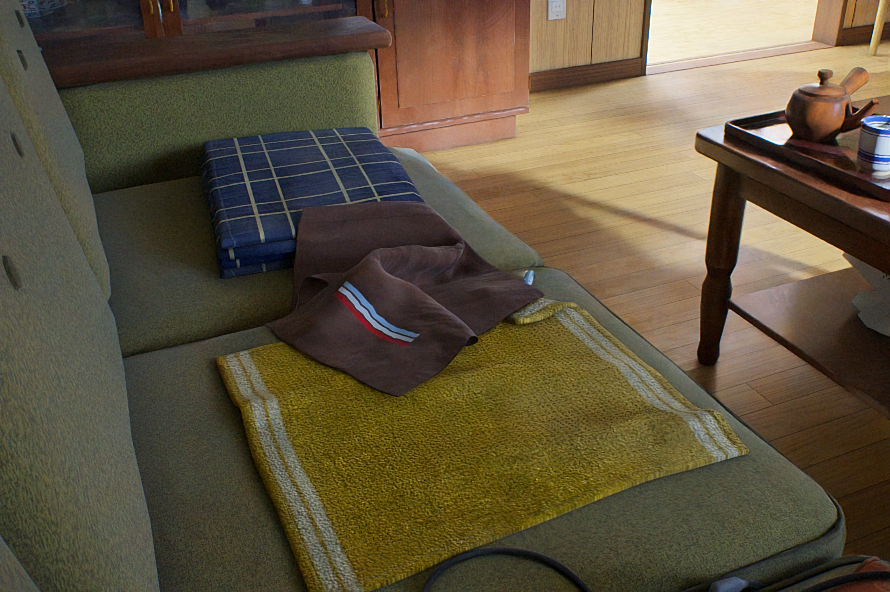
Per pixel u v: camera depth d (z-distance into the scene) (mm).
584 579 626
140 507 586
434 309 911
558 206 2306
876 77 3298
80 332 646
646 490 698
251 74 1375
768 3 4538
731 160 1391
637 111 3001
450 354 848
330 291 941
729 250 1512
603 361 848
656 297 1871
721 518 674
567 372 828
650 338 1728
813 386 1575
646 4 3255
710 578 646
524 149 2694
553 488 696
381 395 810
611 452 732
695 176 2469
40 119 845
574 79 3271
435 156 2658
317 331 885
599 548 645
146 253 1102
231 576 628
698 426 745
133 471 620
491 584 617
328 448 748
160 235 1146
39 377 454
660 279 1941
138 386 843
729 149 1392
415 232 1072
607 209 2282
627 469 713
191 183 1326
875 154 1241
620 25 3264
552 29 3158
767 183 1326
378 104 2501
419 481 706
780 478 712
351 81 1440
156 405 814
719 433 744
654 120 2912
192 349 899
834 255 2024
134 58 1299
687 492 696
